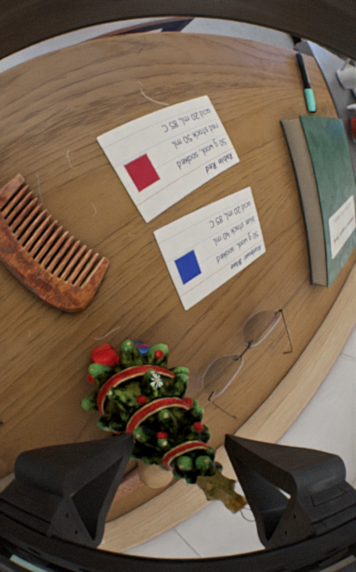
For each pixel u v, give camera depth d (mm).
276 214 278
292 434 288
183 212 201
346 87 410
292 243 310
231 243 238
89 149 145
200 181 204
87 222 156
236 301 259
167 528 186
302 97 293
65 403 160
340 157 320
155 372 134
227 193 226
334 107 399
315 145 260
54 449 55
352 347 365
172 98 172
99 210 159
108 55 128
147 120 164
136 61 144
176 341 220
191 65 174
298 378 360
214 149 207
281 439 289
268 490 63
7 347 129
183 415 121
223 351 262
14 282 130
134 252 181
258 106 234
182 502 229
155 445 101
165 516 209
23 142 115
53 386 153
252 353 297
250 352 294
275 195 272
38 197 131
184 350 227
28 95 104
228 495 71
